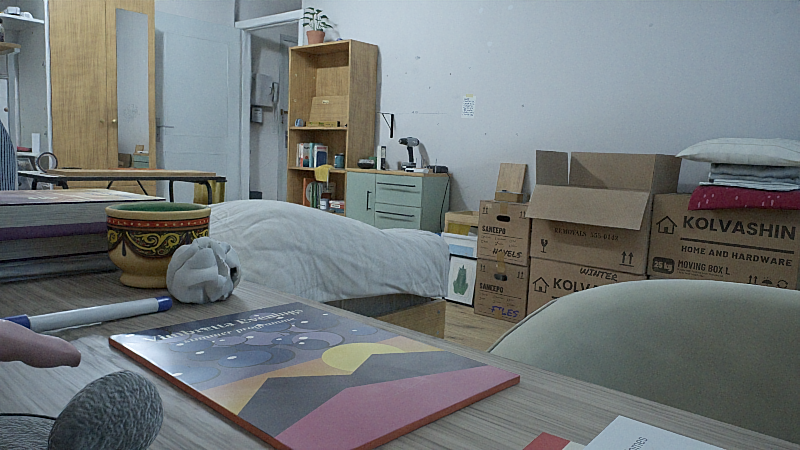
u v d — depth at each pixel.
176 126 5.368
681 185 3.214
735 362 0.491
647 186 3.148
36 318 0.385
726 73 3.037
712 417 0.491
